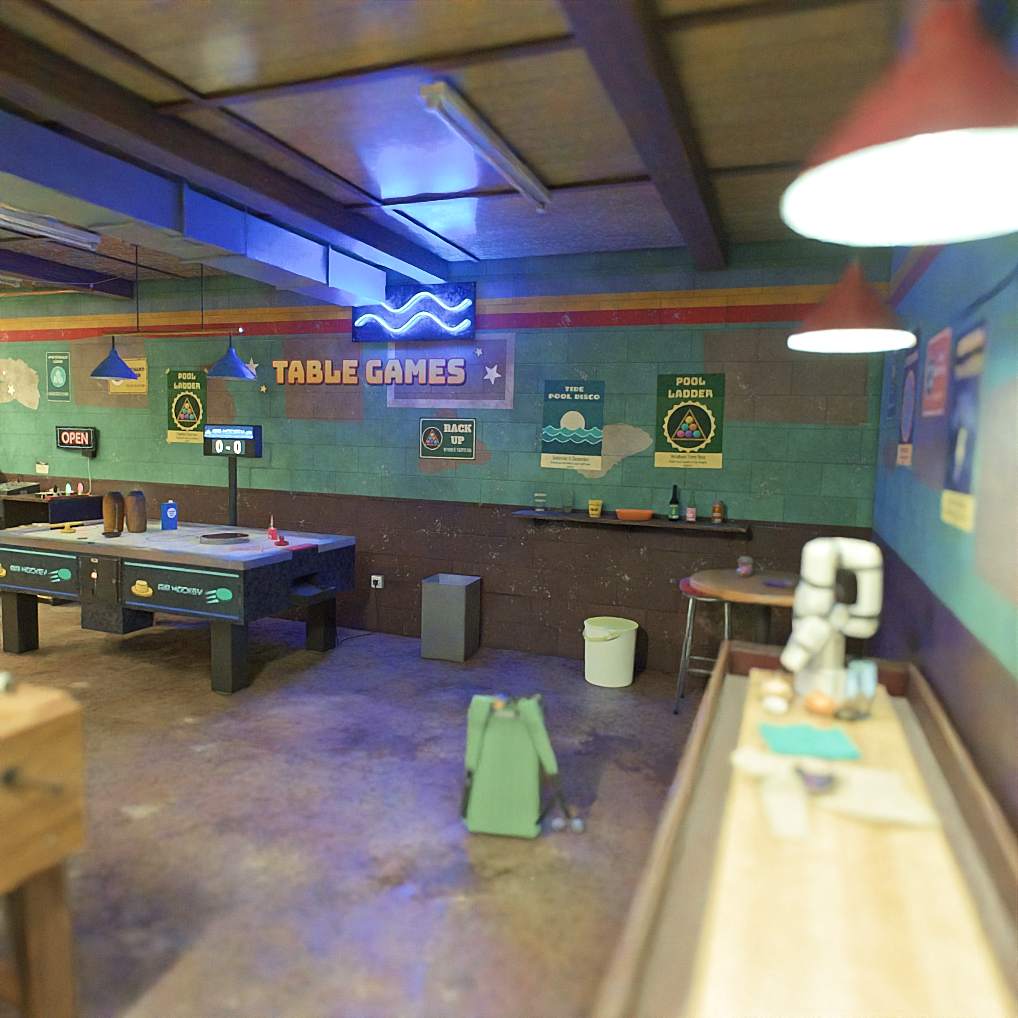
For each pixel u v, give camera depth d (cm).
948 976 108.4
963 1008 102.3
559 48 229.4
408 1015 197.1
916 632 279.3
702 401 472.1
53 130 304.8
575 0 182.0
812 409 449.7
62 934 170.6
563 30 223.2
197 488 624.4
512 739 281.7
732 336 462.8
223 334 602.1
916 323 325.9
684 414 476.8
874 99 75.8
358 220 416.6
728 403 466.8
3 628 494.0
